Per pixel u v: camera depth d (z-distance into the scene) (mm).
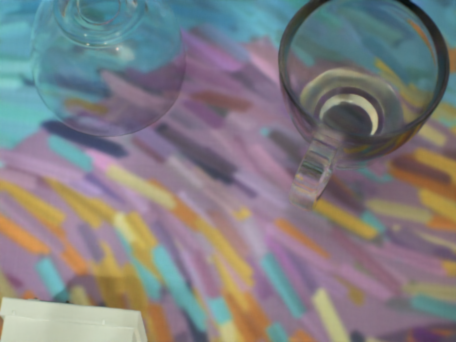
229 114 480
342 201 466
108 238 459
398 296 451
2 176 468
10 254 456
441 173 471
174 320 447
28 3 498
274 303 450
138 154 472
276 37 493
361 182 469
